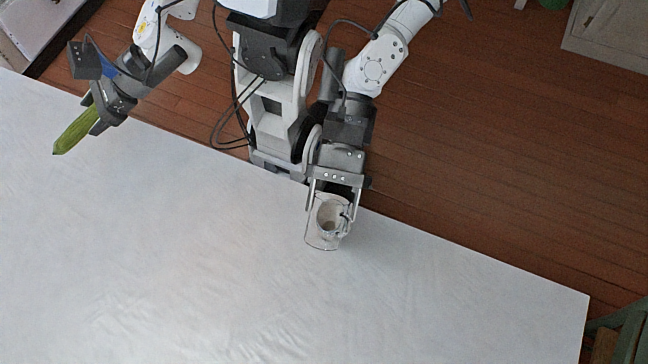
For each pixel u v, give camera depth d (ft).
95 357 3.189
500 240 6.046
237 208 3.655
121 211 3.641
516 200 6.286
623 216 6.193
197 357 3.191
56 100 4.079
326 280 3.417
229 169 3.800
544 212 6.213
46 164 3.813
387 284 3.407
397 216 6.182
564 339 3.250
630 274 5.865
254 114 3.799
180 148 3.881
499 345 3.231
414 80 7.123
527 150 6.611
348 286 3.399
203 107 6.900
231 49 3.248
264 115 4.001
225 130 6.734
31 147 3.880
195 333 3.257
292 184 3.745
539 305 3.347
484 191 6.340
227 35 7.485
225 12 7.691
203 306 3.335
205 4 7.764
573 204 6.263
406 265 3.467
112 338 3.242
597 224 6.144
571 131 6.747
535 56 7.325
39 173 3.778
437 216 6.182
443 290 3.390
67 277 3.421
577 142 6.670
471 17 2.284
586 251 5.988
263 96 3.759
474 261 3.482
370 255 3.499
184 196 3.697
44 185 3.733
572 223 6.149
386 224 3.603
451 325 3.286
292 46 3.101
